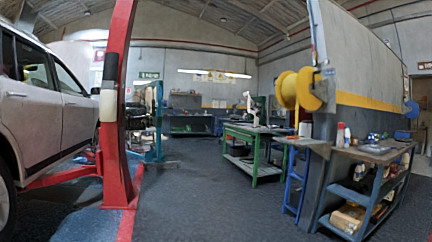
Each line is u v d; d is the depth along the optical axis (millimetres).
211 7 6438
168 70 7189
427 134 3197
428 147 2852
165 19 6934
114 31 1621
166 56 7111
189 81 7515
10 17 2388
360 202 937
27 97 846
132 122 4070
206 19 7429
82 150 2216
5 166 580
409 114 1943
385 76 1740
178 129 7058
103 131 1673
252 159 3399
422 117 3426
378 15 2665
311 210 1343
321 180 1317
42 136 1098
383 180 1116
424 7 1358
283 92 1336
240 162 3186
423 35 1653
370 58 1551
